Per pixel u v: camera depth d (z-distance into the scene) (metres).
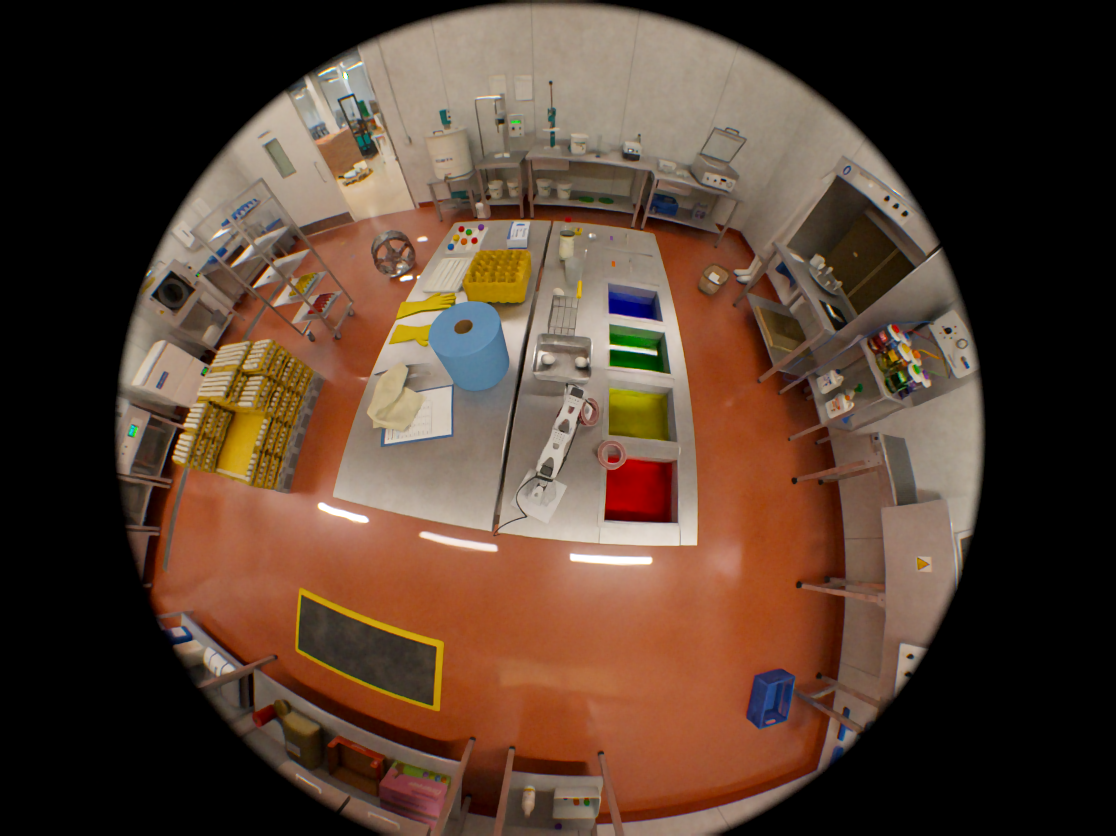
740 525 1.621
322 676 1.166
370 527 1.607
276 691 0.896
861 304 1.222
